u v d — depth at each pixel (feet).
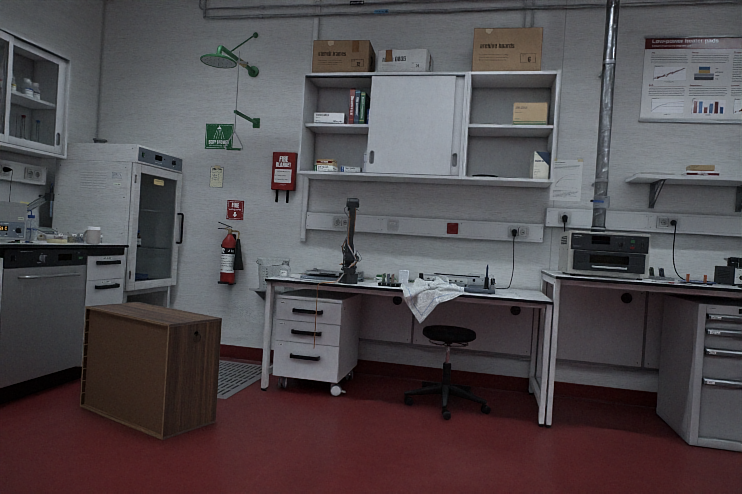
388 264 13.134
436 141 11.821
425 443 8.846
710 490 7.713
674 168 11.778
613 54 11.120
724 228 11.342
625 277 10.145
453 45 12.823
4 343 9.203
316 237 13.533
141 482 6.894
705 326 9.526
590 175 12.149
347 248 12.182
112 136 14.811
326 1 13.508
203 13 14.099
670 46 11.798
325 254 13.480
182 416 8.601
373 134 12.127
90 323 9.582
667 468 8.424
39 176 12.346
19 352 9.516
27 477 6.839
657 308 11.612
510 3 12.545
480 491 7.232
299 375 11.158
